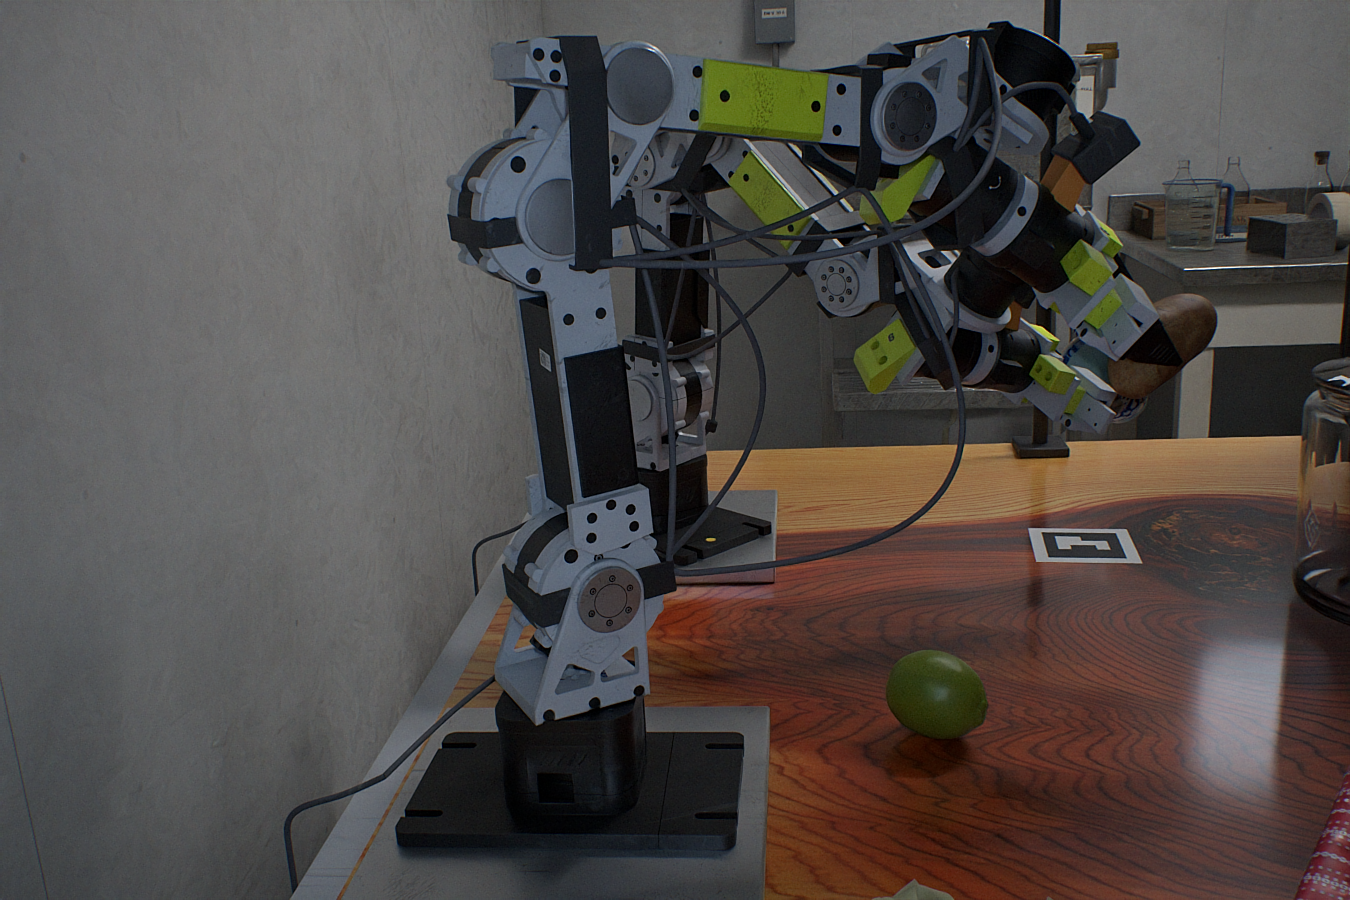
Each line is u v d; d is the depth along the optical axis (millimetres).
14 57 1097
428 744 912
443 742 892
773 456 1629
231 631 1477
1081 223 870
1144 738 901
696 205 1124
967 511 1387
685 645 1091
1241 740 891
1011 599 1150
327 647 1763
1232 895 727
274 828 1581
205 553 1419
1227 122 3179
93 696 1195
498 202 692
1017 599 1149
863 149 787
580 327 730
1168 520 1327
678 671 1043
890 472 1538
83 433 1188
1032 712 945
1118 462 1529
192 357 1399
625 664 821
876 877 760
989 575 1207
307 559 1700
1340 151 3172
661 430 1260
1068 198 865
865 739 920
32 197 1118
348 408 1861
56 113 1156
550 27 3278
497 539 2704
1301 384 3339
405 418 2117
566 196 698
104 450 1222
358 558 1888
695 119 733
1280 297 2636
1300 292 2629
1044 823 806
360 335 1916
